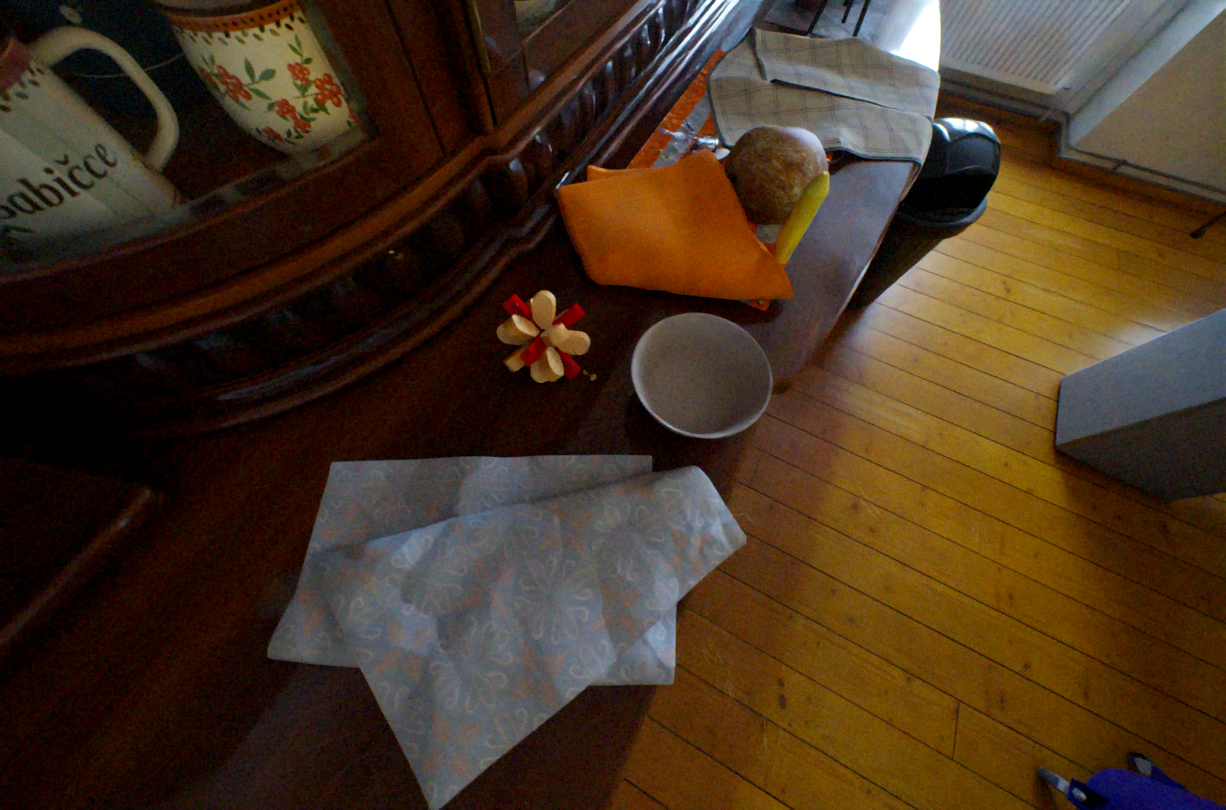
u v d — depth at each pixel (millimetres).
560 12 299
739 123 465
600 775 219
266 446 295
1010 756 1048
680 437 304
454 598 243
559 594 241
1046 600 1208
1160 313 1688
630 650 237
